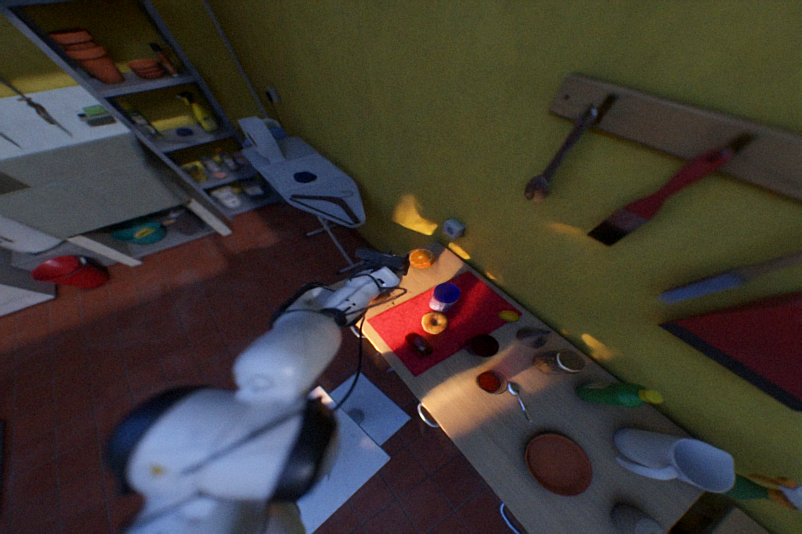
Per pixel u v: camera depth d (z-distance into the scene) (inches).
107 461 8.63
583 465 24.48
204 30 58.29
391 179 42.10
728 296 16.41
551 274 27.53
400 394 58.08
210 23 57.84
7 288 65.62
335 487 26.16
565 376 29.69
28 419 56.40
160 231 80.47
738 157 12.07
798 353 13.74
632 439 24.10
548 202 22.15
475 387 29.17
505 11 15.85
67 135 61.60
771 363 15.31
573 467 24.61
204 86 57.98
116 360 63.72
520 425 26.93
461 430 26.76
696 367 21.35
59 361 63.82
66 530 45.94
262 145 51.54
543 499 23.50
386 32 23.86
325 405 11.61
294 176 50.69
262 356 10.93
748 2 9.81
